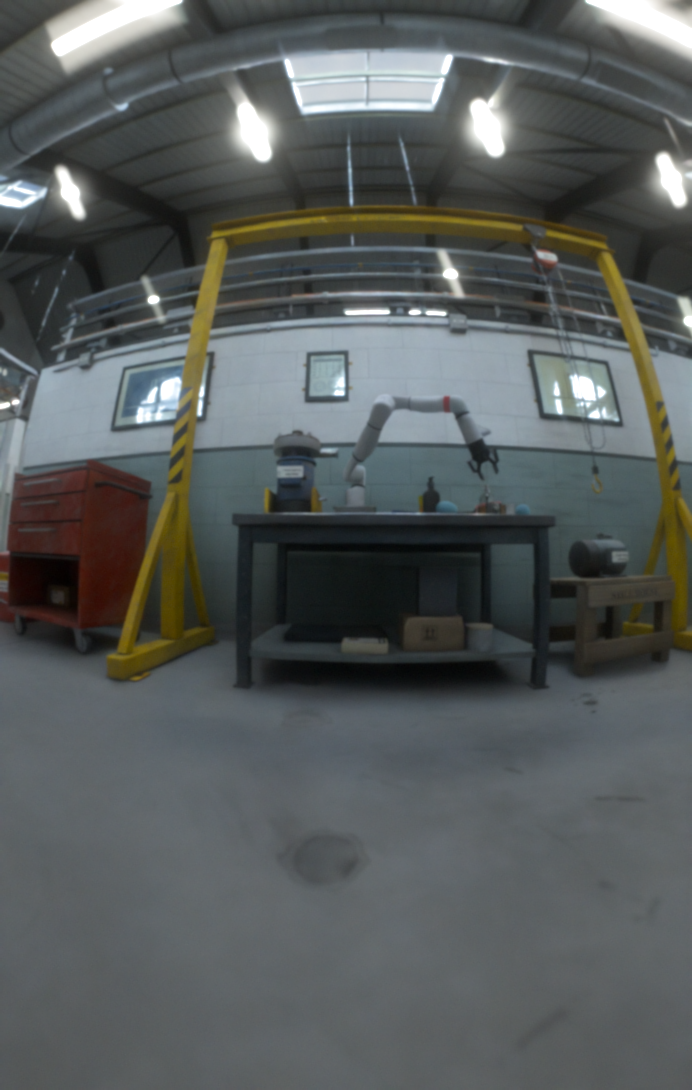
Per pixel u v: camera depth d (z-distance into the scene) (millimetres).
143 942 200
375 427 1479
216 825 436
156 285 2352
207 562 1959
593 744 607
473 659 1084
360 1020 138
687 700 681
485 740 725
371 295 2055
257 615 1896
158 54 1338
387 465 1919
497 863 335
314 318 2079
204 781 559
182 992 151
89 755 569
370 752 711
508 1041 92
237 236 1697
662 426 1305
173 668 1288
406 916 268
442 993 158
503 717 845
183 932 227
